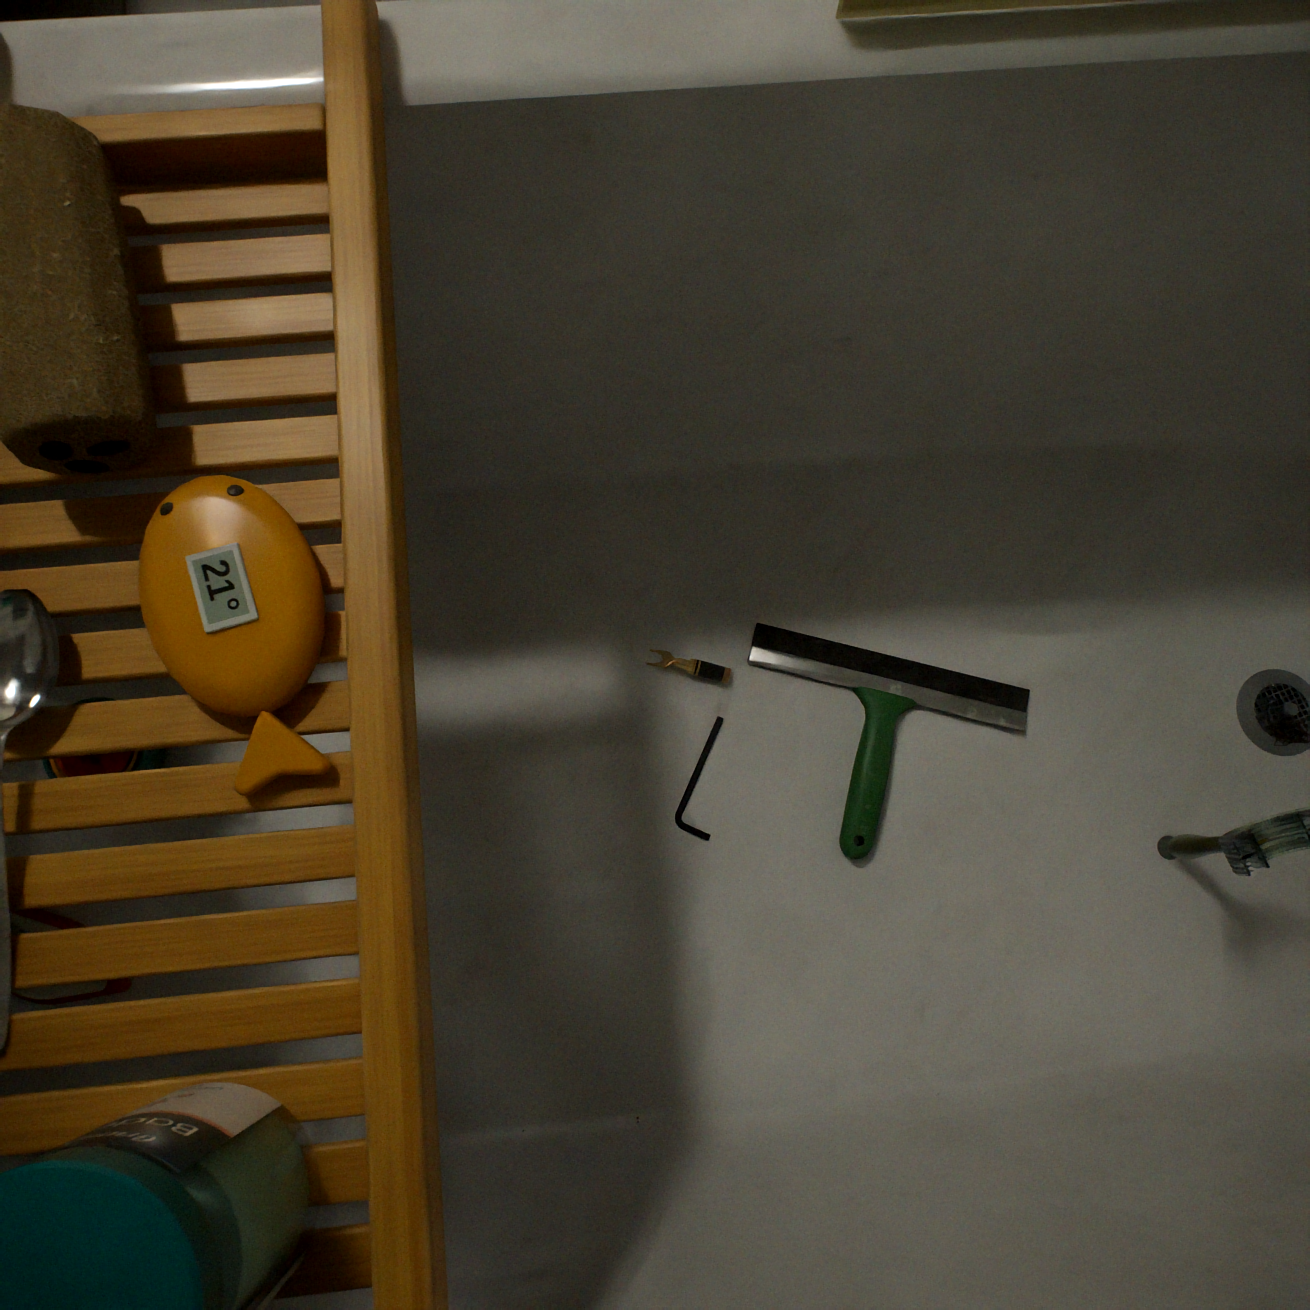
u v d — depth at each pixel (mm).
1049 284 729
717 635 898
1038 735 890
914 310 744
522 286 668
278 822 848
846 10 532
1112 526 932
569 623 895
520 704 878
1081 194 635
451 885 843
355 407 438
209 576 413
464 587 898
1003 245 679
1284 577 928
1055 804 877
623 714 880
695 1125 789
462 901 840
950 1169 672
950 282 714
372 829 399
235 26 517
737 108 539
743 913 847
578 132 543
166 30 515
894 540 922
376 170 469
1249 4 542
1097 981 843
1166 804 881
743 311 722
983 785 879
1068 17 536
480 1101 805
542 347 740
